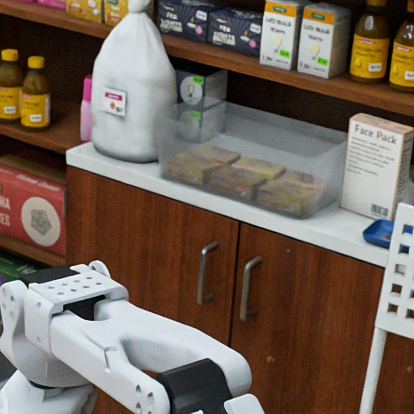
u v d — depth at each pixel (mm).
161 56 1957
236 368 587
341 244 1782
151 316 637
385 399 1822
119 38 1954
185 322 2009
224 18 2031
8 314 669
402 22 2020
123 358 589
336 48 1916
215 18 2043
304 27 1920
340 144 2165
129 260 2039
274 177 1922
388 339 1785
